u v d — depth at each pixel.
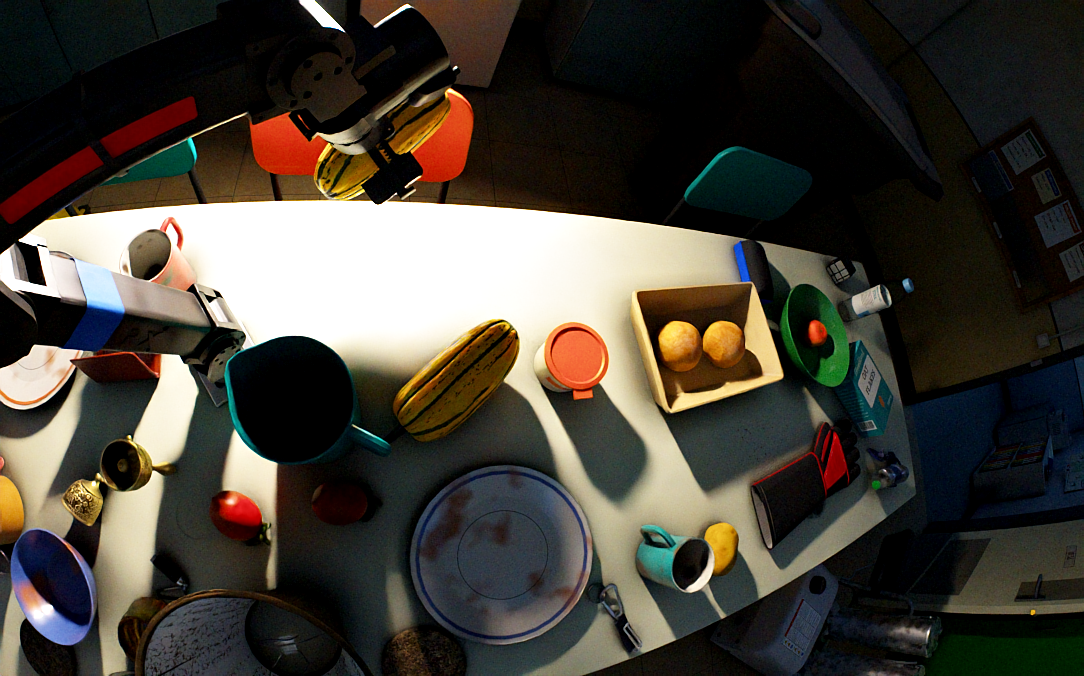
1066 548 0.901
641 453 0.643
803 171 0.930
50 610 0.246
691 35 1.622
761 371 0.759
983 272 1.761
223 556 0.401
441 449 0.543
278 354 0.367
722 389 0.696
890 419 0.949
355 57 0.230
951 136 1.807
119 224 0.450
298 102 0.212
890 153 0.970
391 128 0.358
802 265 0.964
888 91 0.871
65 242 0.403
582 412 0.629
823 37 0.847
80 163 0.123
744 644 1.129
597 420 0.634
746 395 0.758
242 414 0.332
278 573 0.421
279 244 0.541
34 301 0.142
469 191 1.566
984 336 1.780
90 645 0.273
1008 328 1.617
